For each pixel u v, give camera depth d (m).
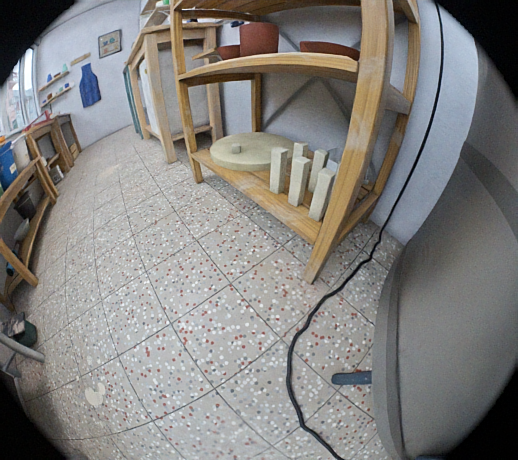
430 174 0.369
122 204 0.748
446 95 0.185
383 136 0.445
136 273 0.502
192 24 0.454
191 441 0.200
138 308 0.426
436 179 0.358
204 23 0.481
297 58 0.180
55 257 0.518
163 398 0.271
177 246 0.577
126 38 1.110
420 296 0.138
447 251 0.112
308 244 0.579
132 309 0.421
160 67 0.630
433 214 0.173
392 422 0.084
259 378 0.326
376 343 0.191
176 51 0.371
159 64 0.612
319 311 0.431
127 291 0.458
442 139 0.279
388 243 0.573
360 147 0.202
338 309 0.431
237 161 0.569
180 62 0.413
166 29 0.414
